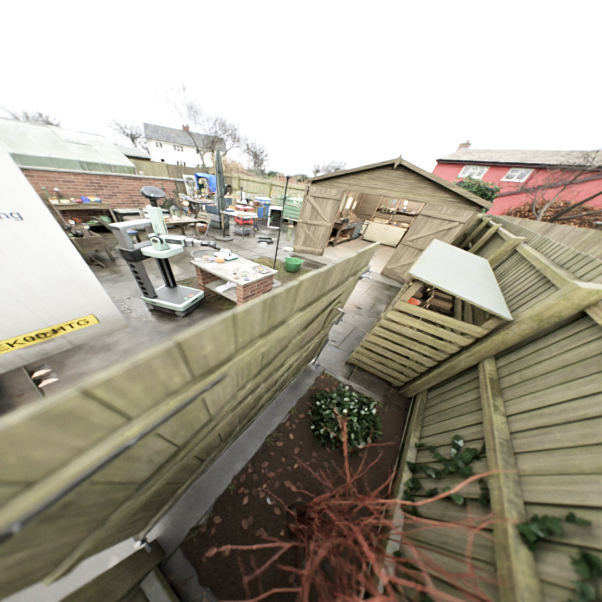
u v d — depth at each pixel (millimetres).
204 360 429
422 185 3456
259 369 804
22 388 1598
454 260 1836
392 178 3623
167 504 965
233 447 1434
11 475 243
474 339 1339
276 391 1543
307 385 1940
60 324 1283
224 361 494
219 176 4394
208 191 9831
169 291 2634
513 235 2637
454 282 1352
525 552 592
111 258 3597
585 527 543
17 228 925
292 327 724
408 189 3589
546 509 633
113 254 3882
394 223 6849
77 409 259
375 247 1114
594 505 554
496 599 592
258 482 1287
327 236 4914
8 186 841
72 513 396
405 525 1042
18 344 1184
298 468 1375
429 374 1642
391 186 3697
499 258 2313
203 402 564
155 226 2053
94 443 322
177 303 2434
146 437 395
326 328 1408
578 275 1183
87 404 266
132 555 815
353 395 1559
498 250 2280
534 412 869
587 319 947
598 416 678
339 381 2026
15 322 1117
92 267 3360
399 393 1963
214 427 775
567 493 615
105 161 7626
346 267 886
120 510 544
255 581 974
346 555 1078
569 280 1151
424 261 1551
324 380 2010
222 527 1107
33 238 980
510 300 1646
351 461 1447
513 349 1230
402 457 1374
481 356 1327
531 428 833
